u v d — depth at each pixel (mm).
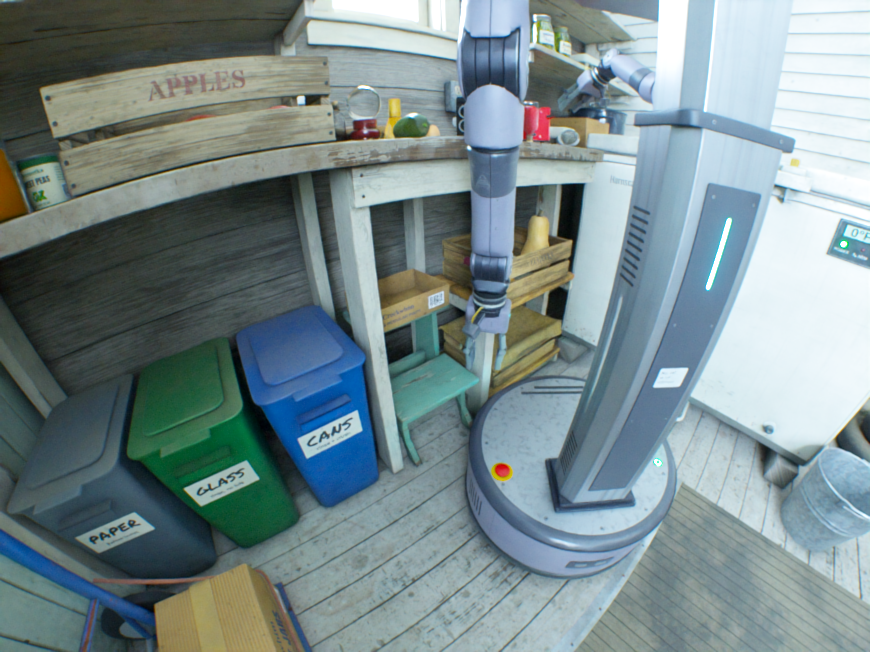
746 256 263
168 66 249
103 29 296
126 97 235
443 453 977
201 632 364
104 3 242
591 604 546
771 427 682
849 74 504
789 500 580
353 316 679
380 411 766
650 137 268
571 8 855
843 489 497
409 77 860
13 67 266
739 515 640
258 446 594
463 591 611
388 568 665
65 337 546
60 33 254
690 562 570
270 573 629
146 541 464
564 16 934
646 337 335
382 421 785
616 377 386
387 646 504
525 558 572
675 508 709
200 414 497
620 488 500
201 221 694
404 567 667
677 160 240
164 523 487
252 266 832
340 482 780
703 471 794
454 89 930
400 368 1079
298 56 336
